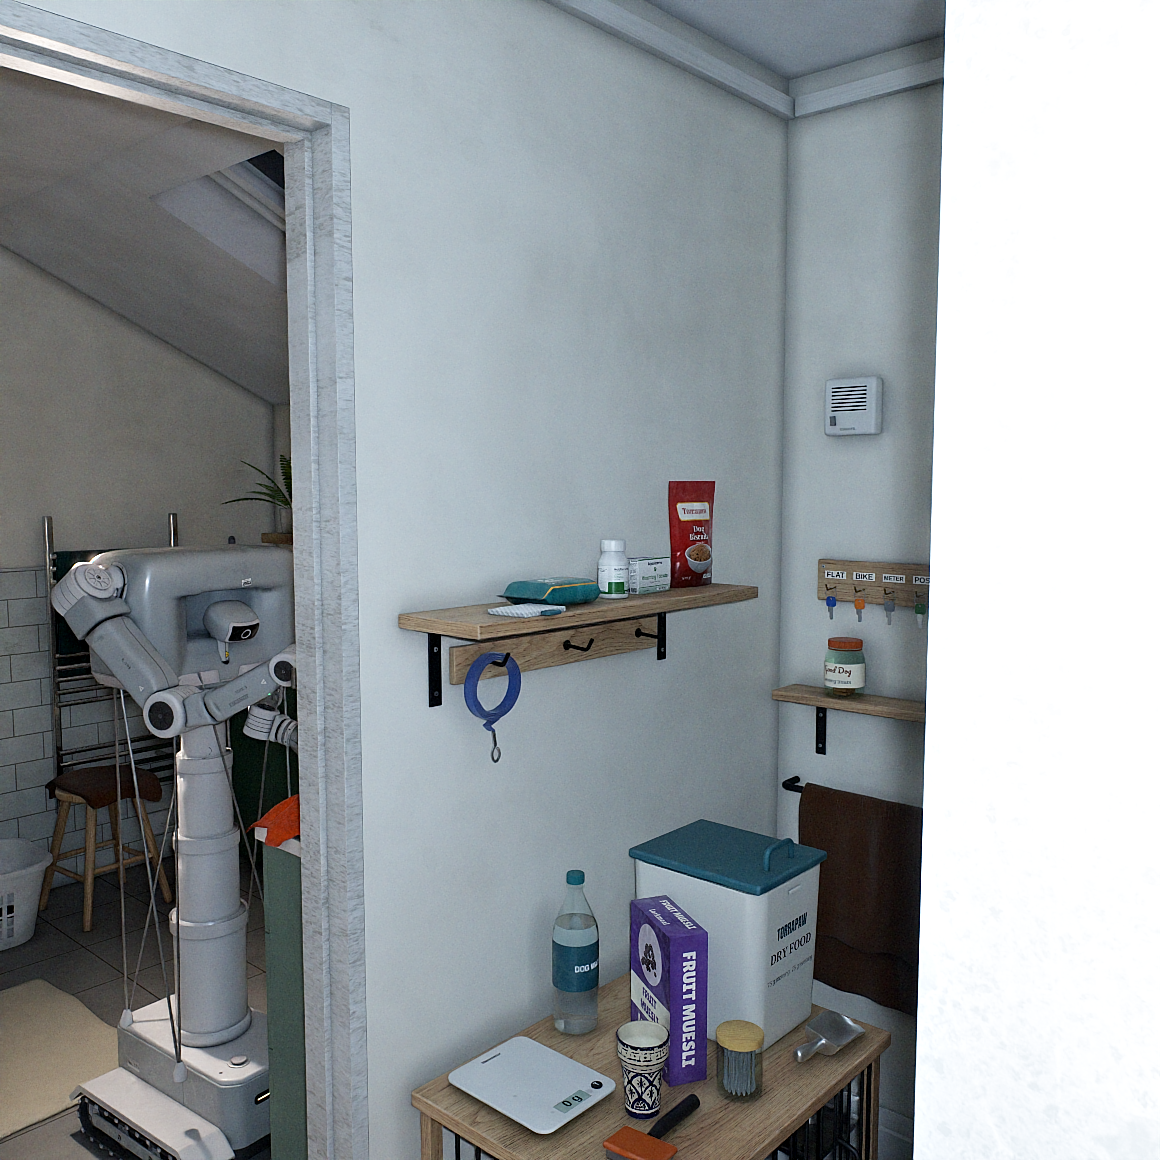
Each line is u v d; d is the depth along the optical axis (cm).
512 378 172.2
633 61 190.4
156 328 400.9
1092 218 38.4
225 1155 221.7
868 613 225.4
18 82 230.9
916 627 218.4
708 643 218.9
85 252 350.9
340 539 148.8
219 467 433.3
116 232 328.7
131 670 205.9
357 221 147.8
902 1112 227.6
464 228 162.7
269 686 198.1
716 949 173.5
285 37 137.8
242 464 441.0
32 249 361.8
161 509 415.7
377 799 156.3
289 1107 205.1
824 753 234.3
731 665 225.9
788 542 237.4
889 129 215.3
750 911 168.6
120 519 403.7
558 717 185.4
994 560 41.9
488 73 164.5
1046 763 40.8
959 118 41.8
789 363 234.3
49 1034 287.3
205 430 427.7
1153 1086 38.6
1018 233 40.4
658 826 209.5
